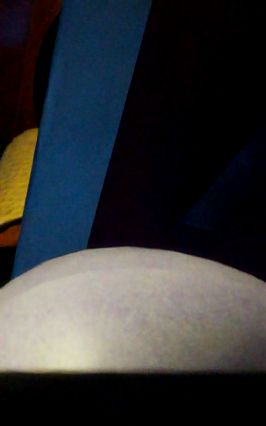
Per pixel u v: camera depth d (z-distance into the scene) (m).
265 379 0.050
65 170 0.242
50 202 0.250
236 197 0.230
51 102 0.226
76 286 0.100
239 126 0.228
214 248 0.270
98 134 0.234
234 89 0.227
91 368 0.090
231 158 0.216
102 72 0.220
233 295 0.103
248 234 0.267
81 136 0.234
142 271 0.103
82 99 0.225
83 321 0.094
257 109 0.214
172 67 0.220
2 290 0.110
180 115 0.231
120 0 0.205
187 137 0.237
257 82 0.218
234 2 0.208
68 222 0.257
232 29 0.214
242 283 0.108
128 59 0.217
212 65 0.221
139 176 0.246
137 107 0.228
